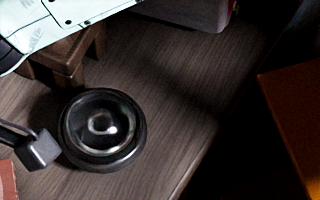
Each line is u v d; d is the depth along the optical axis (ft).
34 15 1.535
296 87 2.769
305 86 2.766
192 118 2.852
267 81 2.797
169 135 2.831
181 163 2.771
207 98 2.884
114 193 2.750
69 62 2.698
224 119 2.846
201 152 2.785
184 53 2.993
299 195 4.419
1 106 2.991
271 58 3.838
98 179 2.785
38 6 1.520
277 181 4.478
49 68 3.027
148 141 2.831
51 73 3.033
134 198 2.731
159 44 3.029
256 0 3.066
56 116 2.936
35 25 1.554
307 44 4.257
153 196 2.724
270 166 4.573
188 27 3.048
